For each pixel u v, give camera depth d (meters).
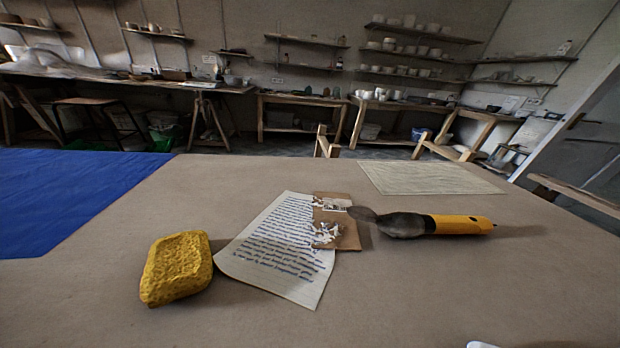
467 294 0.260
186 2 2.100
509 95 2.497
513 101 2.449
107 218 0.313
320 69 2.678
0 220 0.288
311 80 2.741
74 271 0.234
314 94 2.707
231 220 0.337
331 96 2.774
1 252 0.245
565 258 0.338
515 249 0.346
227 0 2.140
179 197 0.378
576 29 1.958
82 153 0.488
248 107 2.820
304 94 2.395
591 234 0.409
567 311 0.253
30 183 0.369
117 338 0.184
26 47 1.912
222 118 2.853
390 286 0.259
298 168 0.543
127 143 2.171
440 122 3.467
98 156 0.486
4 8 1.918
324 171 0.543
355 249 0.303
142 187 0.394
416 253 0.314
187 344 0.185
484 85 2.835
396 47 2.527
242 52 2.256
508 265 0.311
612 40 1.735
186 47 2.320
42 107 1.864
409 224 0.316
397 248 0.319
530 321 0.237
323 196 0.425
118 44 2.211
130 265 0.248
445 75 2.993
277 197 0.411
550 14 2.161
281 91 2.680
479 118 2.355
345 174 0.540
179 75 1.975
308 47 2.508
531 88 2.289
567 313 0.251
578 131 1.399
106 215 0.318
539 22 2.252
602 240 0.394
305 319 0.214
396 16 2.462
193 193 0.394
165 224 0.314
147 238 0.287
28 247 0.255
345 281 0.259
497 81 2.441
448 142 3.174
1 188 0.348
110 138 2.245
